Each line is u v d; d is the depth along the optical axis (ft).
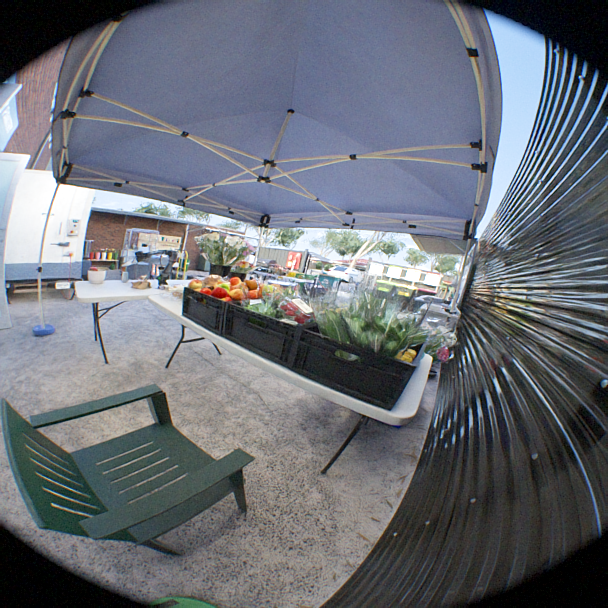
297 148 6.062
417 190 6.164
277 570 0.747
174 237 26.139
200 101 2.754
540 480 0.532
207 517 1.524
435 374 7.248
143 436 1.803
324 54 1.338
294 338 2.495
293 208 10.070
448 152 3.172
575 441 0.509
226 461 1.304
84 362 4.226
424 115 2.278
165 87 1.737
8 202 2.551
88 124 1.989
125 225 20.194
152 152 4.738
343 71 1.735
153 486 1.166
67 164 3.379
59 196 5.778
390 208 7.714
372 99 2.395
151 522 0.723
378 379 2.019
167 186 6.819
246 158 6.433
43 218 5.607
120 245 20.715
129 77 1.033
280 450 3.314
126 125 2.783
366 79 1.805
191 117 3.582
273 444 3.451
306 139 5.551
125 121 1.915
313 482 2.601
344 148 5.503
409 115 2.467
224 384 5.233
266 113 4.418
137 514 0.533
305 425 4.186
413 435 4.056
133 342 6.186
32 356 3.361
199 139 3.237
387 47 0.836
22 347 3.429
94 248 18.212
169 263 5.518
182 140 4.660
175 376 5.033
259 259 31.119
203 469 1.154
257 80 2.302
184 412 3.798
